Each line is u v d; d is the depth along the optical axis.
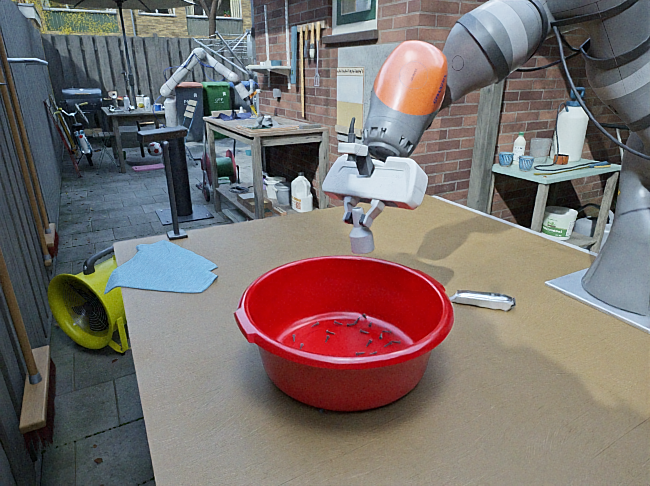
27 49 4.221
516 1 0.762
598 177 3.290
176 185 3.798
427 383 0.787
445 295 0.806
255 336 0.691
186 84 7.539
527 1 0.768
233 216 3.716
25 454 1.299
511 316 0.999
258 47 3.882
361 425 0.695
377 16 2.358
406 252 1.349
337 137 2.935
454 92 0.848
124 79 7.862
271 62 3.348
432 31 2.148
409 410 0.725
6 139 2.076
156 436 0.675
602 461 0.629
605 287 1.035
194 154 6.807
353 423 0.699
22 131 2.384
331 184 0.802
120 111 5.630
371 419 0.707
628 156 0.994
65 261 3.021
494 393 0.762
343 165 0.802
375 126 0.744
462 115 2.423
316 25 2.900
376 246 1.395
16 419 1.281
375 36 2.370
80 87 7.549
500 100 2.403
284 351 0.653
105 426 1.623
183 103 7.623
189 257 1.305
